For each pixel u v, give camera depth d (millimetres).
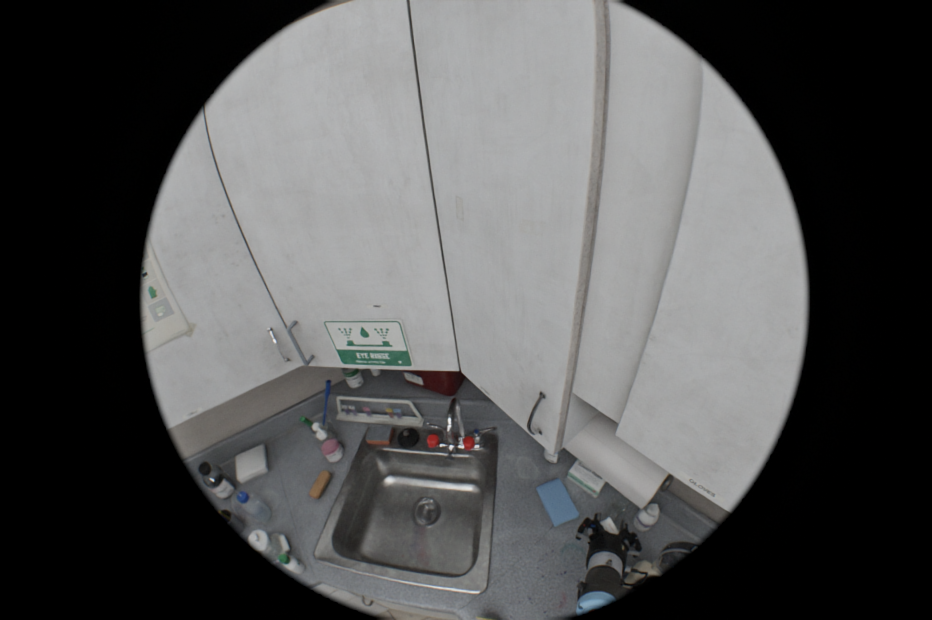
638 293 289
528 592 630
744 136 155
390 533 932
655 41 182
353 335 688
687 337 244
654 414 303
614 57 214
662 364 274
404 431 1038
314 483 889
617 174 258
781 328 178
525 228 353
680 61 177
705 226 201
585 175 264
